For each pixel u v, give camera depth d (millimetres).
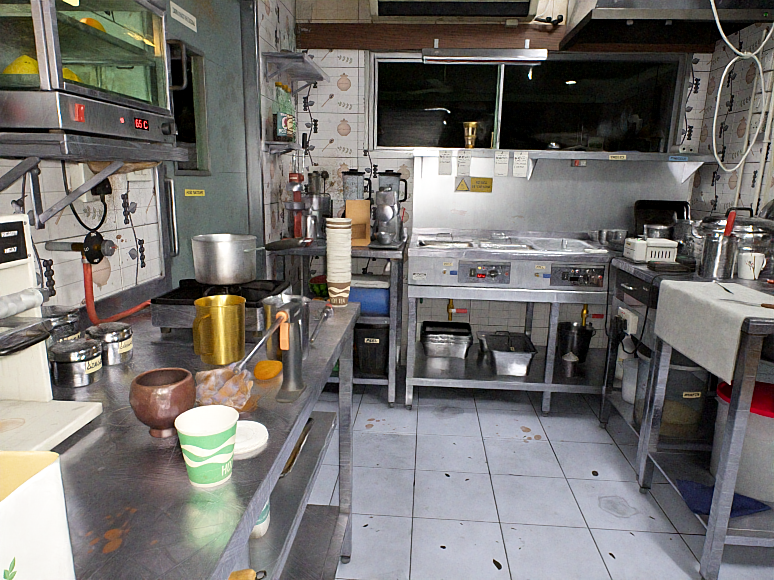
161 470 671
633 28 3016
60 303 1202
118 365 1028
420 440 2571
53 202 1167
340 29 3125
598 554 1815
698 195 3148
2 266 697
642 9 2428
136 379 749
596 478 2278
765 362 2182
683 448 2211
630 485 2231
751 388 1511
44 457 356
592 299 2673
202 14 2003
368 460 2379
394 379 2880
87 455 702
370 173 3325
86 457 697
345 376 1586
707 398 2661
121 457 699
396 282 2757
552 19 3059
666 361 2031
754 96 2608
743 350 1506
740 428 1541
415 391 3156
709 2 2420
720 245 2009
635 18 2439
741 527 1666
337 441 2542
